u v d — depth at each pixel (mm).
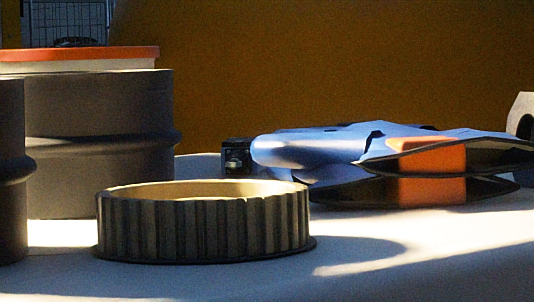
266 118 2216
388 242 662
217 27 2246
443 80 2187
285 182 683
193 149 2293
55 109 785
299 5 2193
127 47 991
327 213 786
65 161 788
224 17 2242
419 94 2182
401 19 2173
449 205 803
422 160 795
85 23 8179
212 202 609
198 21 2270
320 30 2180
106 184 794
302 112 2196
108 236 632
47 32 8006
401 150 793
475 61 2200
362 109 2180
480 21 2201
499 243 653
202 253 613
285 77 2199
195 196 704
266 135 902
